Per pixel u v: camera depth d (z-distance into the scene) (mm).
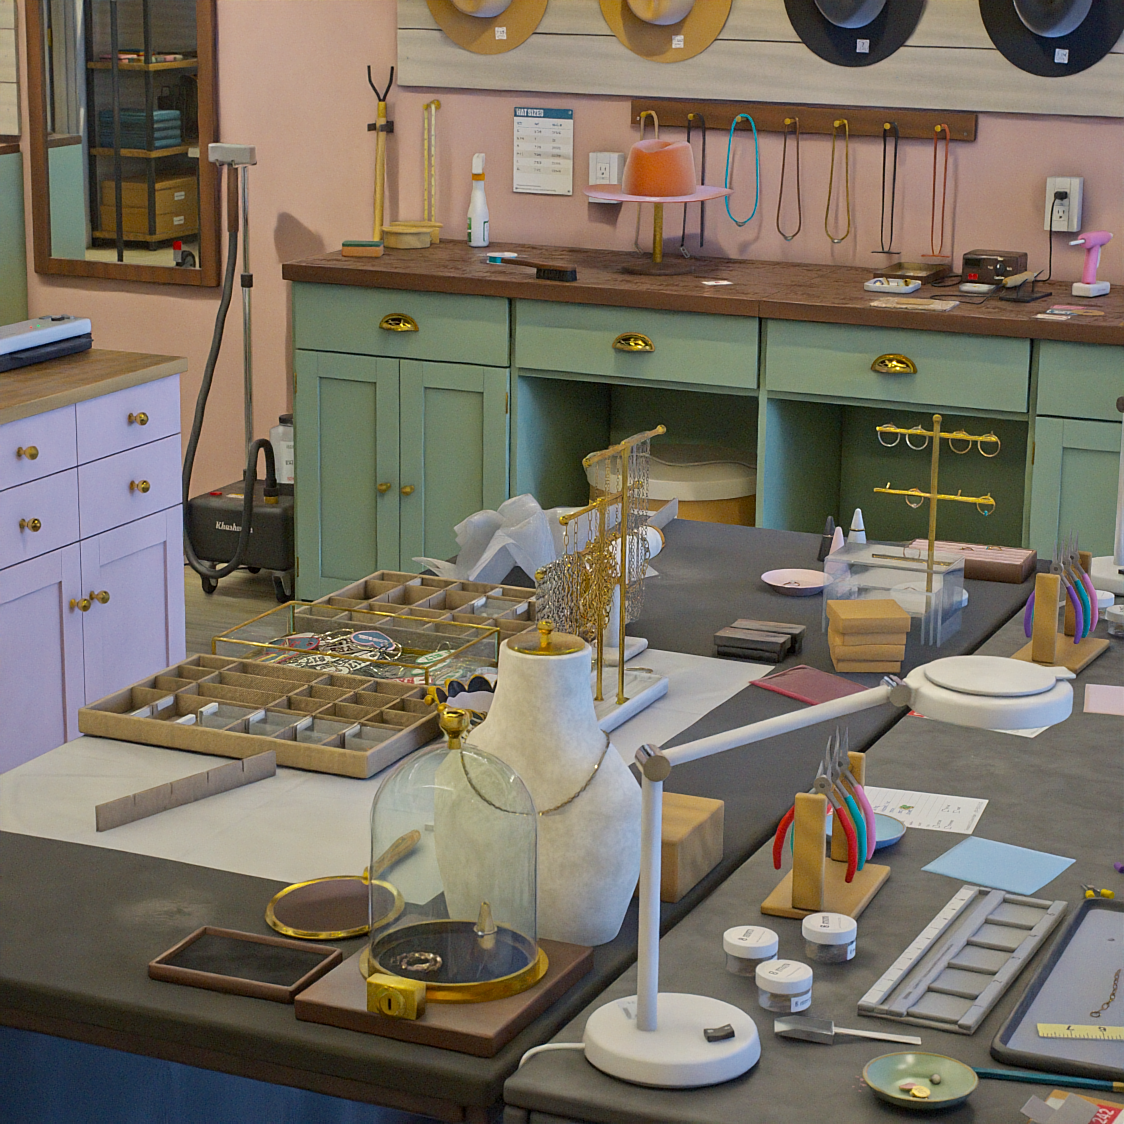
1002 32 6103
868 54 6244
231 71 6979
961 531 6414
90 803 2642
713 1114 1984
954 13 6144
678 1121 1981
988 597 3463
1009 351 5675
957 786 2722
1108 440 5629
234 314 7136
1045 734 2895
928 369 5758
